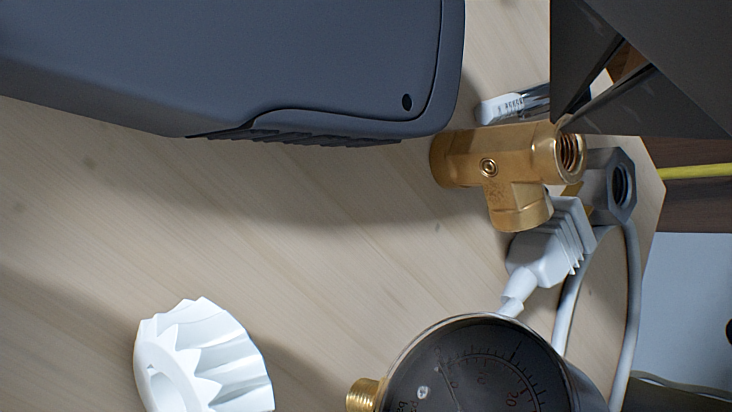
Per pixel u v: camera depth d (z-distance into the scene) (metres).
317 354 0.175
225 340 0.126
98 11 0.105
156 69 0.112
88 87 0.106
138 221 0.139
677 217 1.446
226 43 0.122
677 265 1.443
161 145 0.144
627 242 0.318
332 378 0.179
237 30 0.124
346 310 0.183
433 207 0.212
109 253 0.135
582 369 0.285
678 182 1.350
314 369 0.174
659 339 1.362
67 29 0.101
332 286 0.180
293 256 0.170
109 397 0.134
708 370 1.266
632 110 0.139
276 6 0.131
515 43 0.251
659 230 1.513
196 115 0.119
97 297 0.133
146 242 0.141
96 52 0.105
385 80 0.154
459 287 0.222
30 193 0.124
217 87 0.121
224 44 0.122
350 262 0.185
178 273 0.146
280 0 0.132
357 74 0.147
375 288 0.192
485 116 0.226
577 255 0.244
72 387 0.129
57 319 0.127
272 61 0.130
